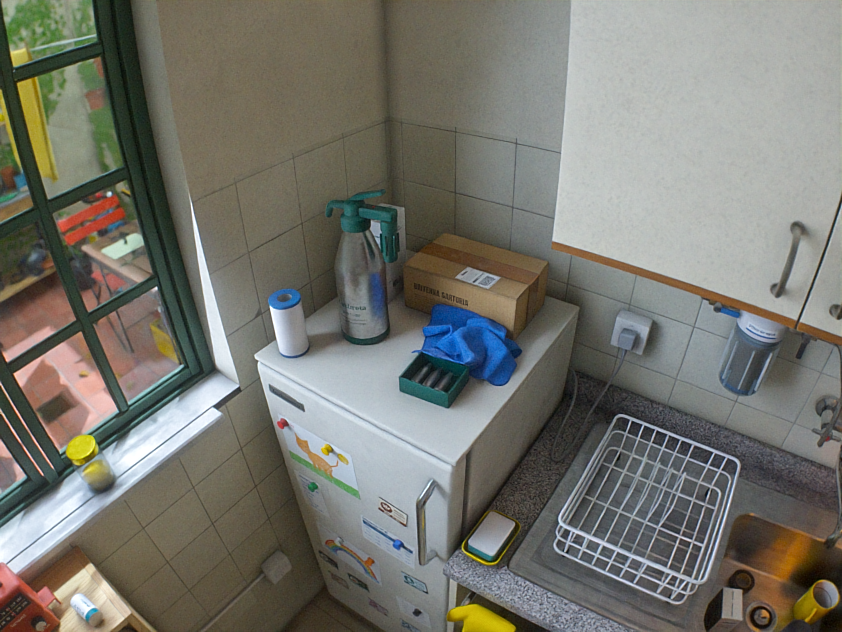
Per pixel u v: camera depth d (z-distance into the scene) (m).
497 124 1.119
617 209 0.745
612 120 0.684
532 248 1.225
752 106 0.559
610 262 0.793
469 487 0.949
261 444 1.274
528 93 1.041
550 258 1.209
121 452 0.980
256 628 1.499
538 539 1.001
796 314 0.643
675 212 0.693
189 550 1.154
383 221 0.950
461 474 0.876
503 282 1.068
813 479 1.005
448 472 0.857
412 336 1.109
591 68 0.663
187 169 0.873
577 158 0.744
